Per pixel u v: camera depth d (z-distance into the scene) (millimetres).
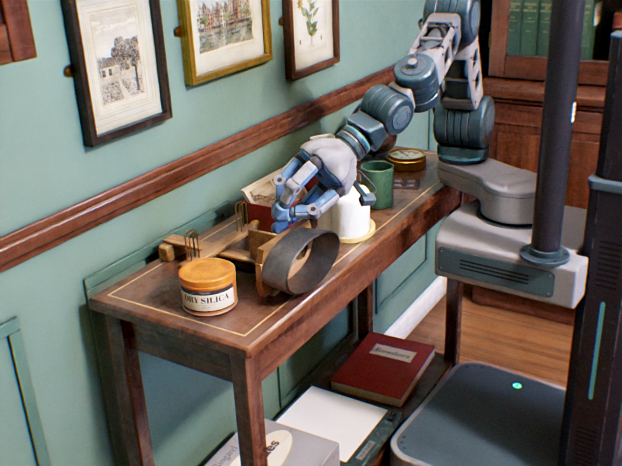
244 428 1235
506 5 2489
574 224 1533
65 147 1225
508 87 2477
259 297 1272
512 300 2767
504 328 2679
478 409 1859
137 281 1342
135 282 1339
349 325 2273
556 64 1244
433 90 1313
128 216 1378
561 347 2555
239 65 1546
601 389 1482
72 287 1293
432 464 1686
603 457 1542
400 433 1788
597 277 1405
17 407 1237
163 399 1564
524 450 1717
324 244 1340
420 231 1722
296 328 1305
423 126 2486
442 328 2694
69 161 1238
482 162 1653
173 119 1436
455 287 2015
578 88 2430
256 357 1194
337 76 1941
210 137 1541
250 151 1655
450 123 1614
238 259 1329
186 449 1666
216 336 1162
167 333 1214
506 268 1424
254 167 1695
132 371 1358
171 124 1433
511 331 2659
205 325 1194
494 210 1539
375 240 1465
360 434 1806
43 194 1204
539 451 1712
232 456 1616
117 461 1464
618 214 1341
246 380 1190
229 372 1231
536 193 1352
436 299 2849
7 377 1208
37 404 1273
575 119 2372
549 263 1363
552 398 1888
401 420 1868
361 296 2190
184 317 1219
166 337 1281
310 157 1263
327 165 1240
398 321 2588
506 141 2516
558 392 1910
